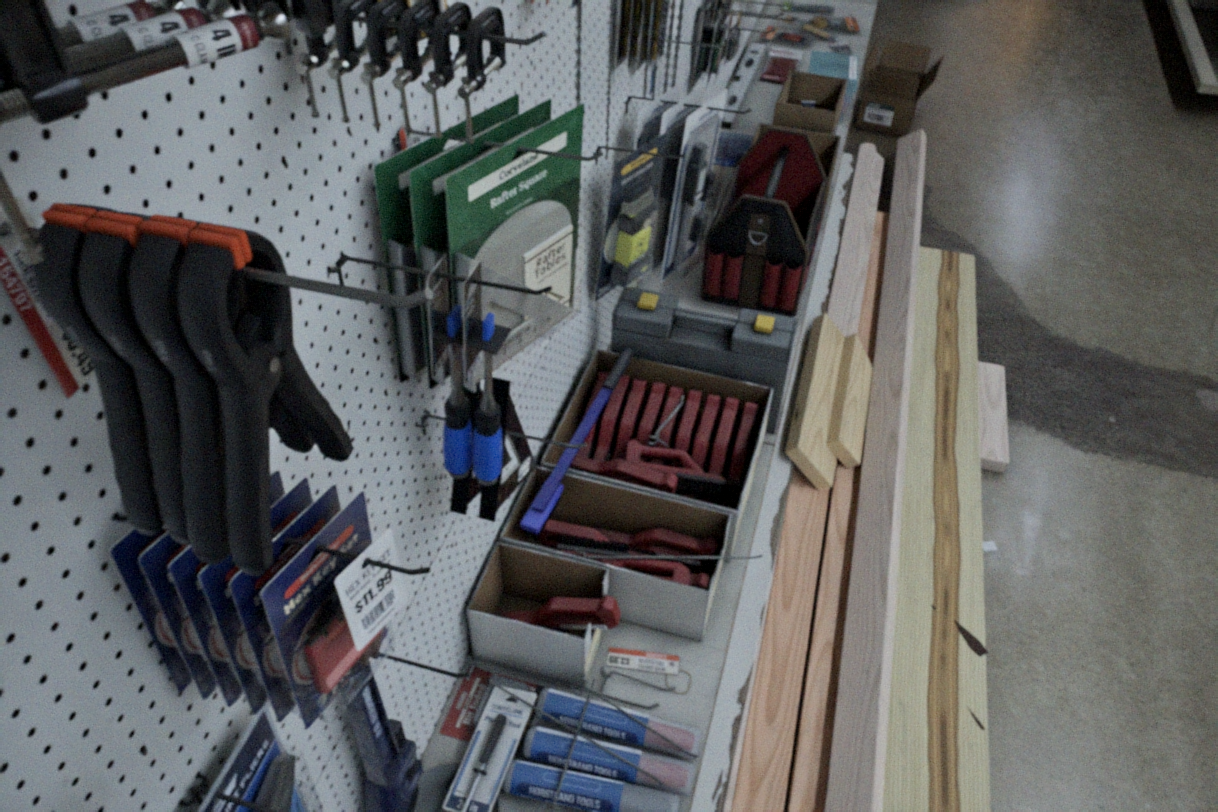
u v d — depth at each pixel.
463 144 0.900
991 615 1.983
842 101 2.725
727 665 1.760
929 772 1.659
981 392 2.419
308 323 0.856
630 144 1.946
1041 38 4.097
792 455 2.112
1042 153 3.381
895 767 1.664
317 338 0.877
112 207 0.594
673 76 2.062
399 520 1.167
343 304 0.911
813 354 2.327
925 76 3.459
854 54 3.307
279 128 0.748
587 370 1.878
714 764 1.623
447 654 1.477
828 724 1.759
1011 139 3.449
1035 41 4.073
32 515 0.585
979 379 2.454
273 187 0.758
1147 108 3.649
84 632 0.654
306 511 0.645
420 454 1.201
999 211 3.101
